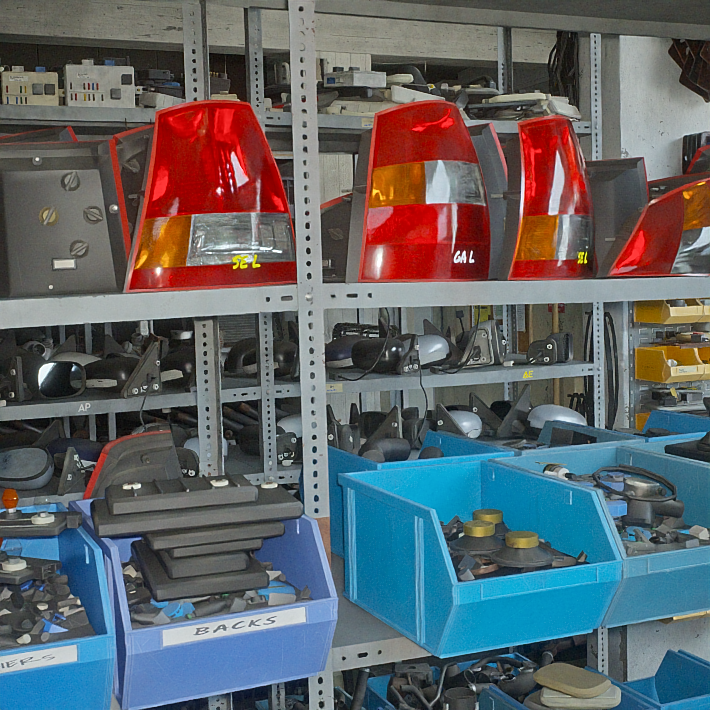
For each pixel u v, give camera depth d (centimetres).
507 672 408.4
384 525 184.0
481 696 251.0
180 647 147.9
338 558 230.1
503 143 425.7
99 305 157.3
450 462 215.5
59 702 145.7
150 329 736.7
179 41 705.5
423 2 240.0
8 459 315.2
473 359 369.1
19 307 153.0
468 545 180.8
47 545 181.4
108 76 311.0
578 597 172.1
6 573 151.5
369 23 755.6
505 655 419.5
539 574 166.8
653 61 410.6
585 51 423.4
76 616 153.5
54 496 308.4
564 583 169.2
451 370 368.1
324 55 744.1
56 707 146.1
